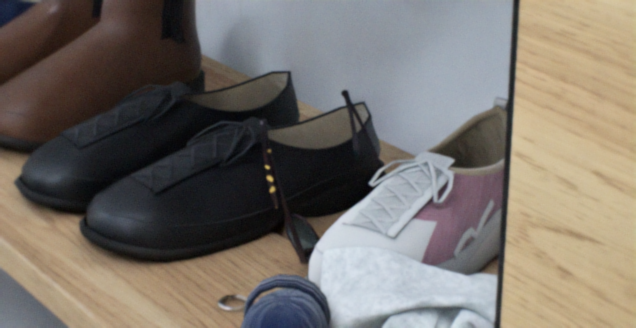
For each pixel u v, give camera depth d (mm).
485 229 1198
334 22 1578
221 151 1253
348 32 1561
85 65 1464
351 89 1577
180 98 1355
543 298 705
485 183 1191
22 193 1310
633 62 625
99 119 1346
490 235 1208
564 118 668
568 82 661
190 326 1115
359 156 1298
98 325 1122
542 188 690
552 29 662
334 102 1609
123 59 1481
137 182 1238
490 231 1210
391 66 1510
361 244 1102
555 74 667
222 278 1192
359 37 1546
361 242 1103
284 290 1050
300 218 1195
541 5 665
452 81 1433
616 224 654
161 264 1216
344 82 1586
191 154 1251
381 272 1084
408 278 1087
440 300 1048
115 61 1476
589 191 664
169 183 1224
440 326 1071
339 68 1588
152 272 1202
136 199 1217
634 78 626
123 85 1485
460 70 1419
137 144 1327
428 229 1124
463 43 1407
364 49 1543
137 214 1208
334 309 1081
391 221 1113
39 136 1438
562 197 680
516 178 704
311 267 1114
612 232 657
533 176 694
